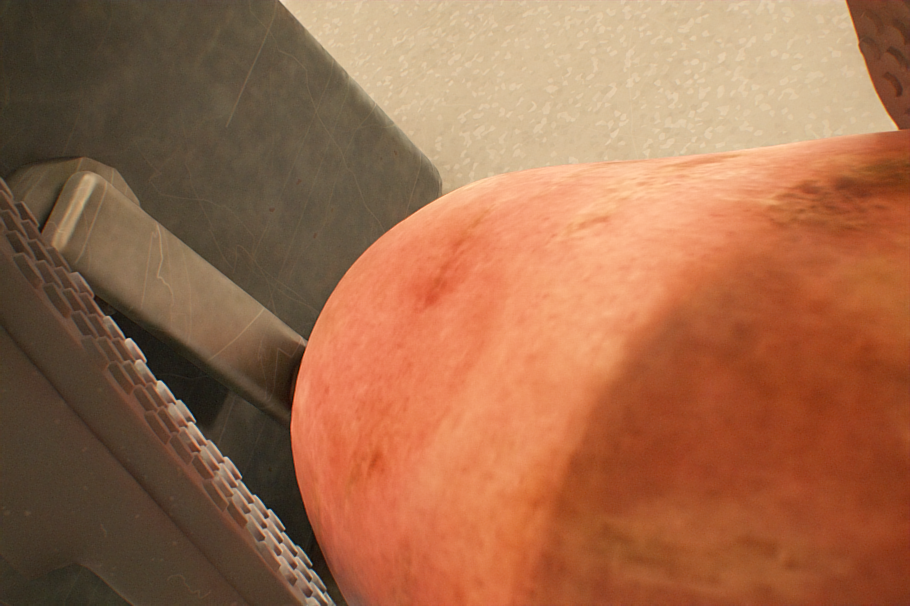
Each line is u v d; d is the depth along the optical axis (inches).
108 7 10.19
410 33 15.88
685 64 13.36
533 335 4.06
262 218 11.73
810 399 3.31
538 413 3.85
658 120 13.17
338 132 12.53
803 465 3.23
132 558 3.94
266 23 11.67
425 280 4.96
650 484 3.45
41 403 3.58
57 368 3.59
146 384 4.18
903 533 3.05
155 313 9.62
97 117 10.16
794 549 3.17
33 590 9.75
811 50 12.61
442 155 14.51
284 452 12.05
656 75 13.49
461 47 15.26
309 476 5.24
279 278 11.93
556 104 14.01
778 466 3.26
